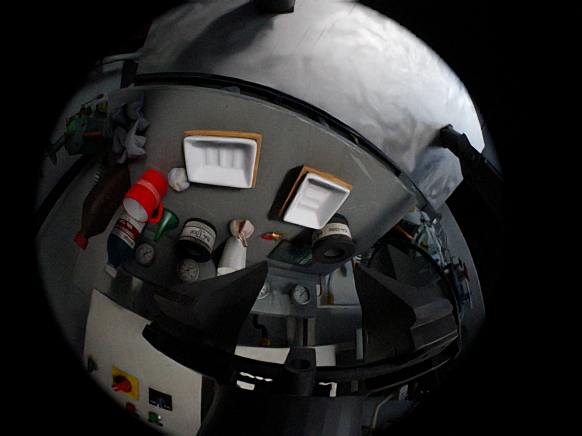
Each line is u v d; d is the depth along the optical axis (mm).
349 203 347
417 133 205
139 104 164
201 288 71
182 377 180
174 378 170
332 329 661
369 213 364
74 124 144
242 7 65
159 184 299
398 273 875
